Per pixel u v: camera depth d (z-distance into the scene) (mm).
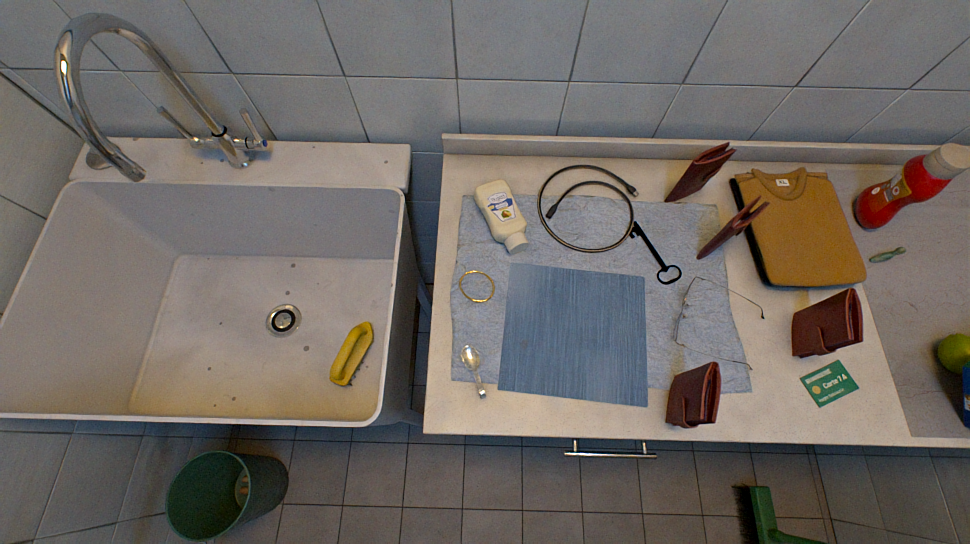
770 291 783
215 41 691
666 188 864
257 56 716
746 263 804
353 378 1017
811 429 695
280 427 1495
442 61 716
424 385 1553
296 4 629
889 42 663
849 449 1336
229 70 745
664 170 881
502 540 1372
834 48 675
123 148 881
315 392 1004
